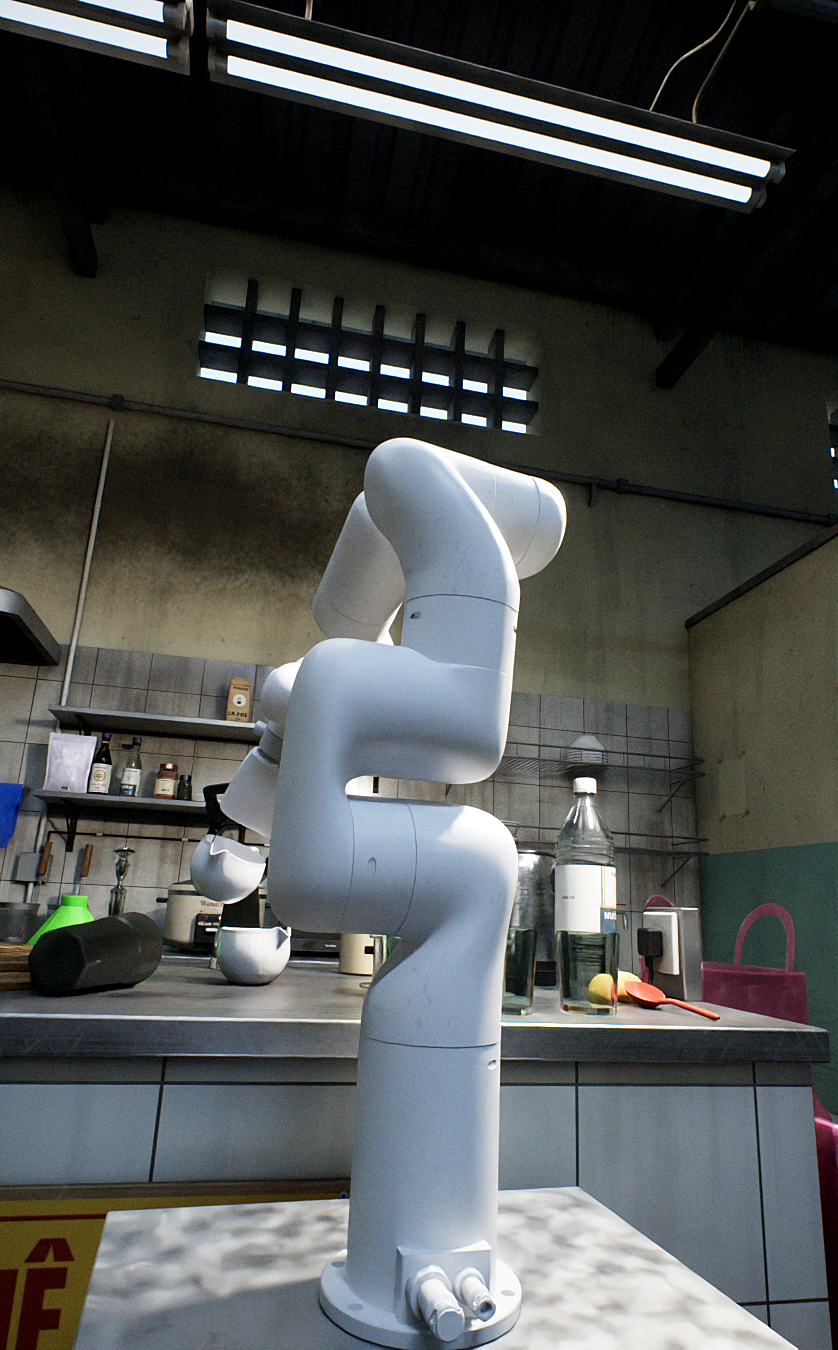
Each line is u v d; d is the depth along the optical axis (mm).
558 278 3674
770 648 2908
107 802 2625
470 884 497
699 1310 475
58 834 2737
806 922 2580
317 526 3245
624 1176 750
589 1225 598
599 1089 765
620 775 3177
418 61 1500
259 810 988
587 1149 749
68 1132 661
